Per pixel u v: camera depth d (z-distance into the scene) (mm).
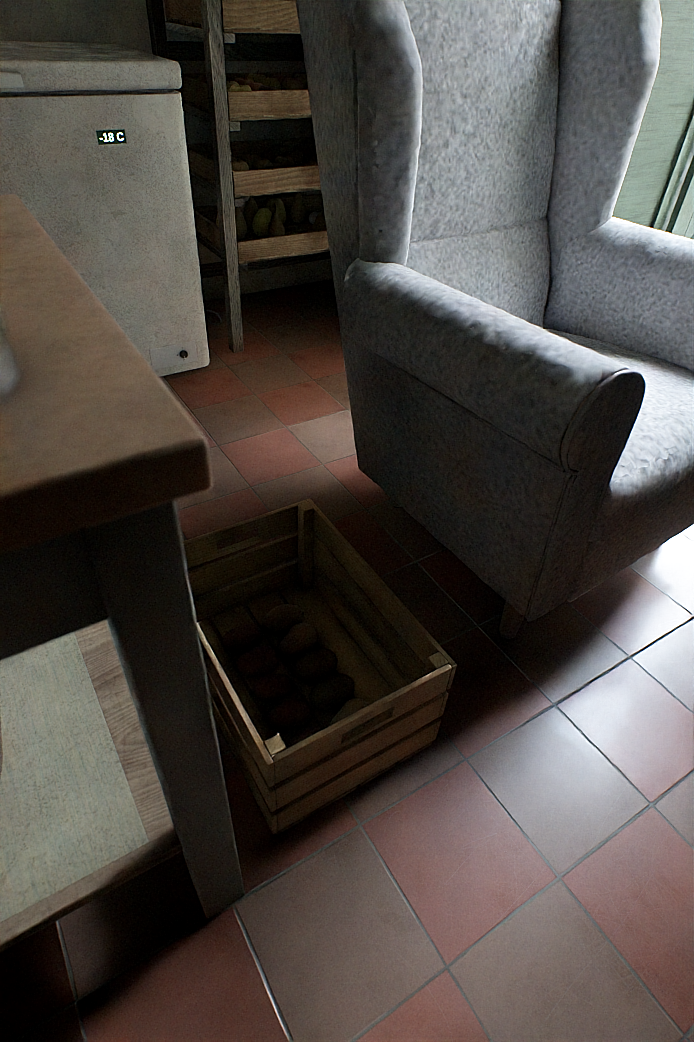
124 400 384
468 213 1264
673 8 1558
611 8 1184
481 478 1069
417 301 996
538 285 1446
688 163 2561
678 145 1860
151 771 820
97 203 1579
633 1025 798
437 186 1196
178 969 821
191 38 1993
